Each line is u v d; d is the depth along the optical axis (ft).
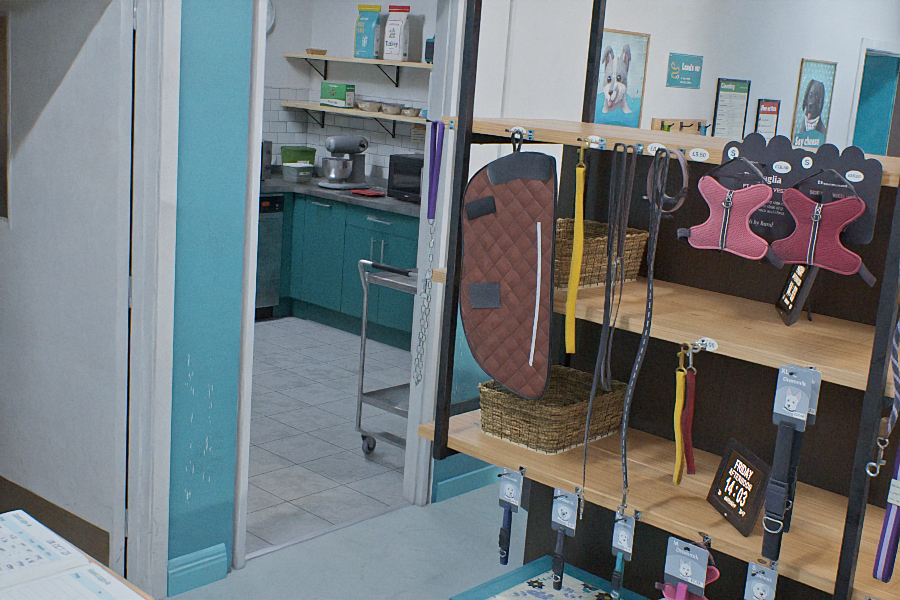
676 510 7.600
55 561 5.799
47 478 12.535
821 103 21.347
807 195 6.497
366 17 24.203
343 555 13.274
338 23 25.543
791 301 7.734
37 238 12.097
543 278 7.730
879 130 25.213
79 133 11.387
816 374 6.532
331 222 23.534
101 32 10.961
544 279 7.728
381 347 22.966
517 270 7.860
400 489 15.451
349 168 23.972
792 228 6.580
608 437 9.025
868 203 6.260
